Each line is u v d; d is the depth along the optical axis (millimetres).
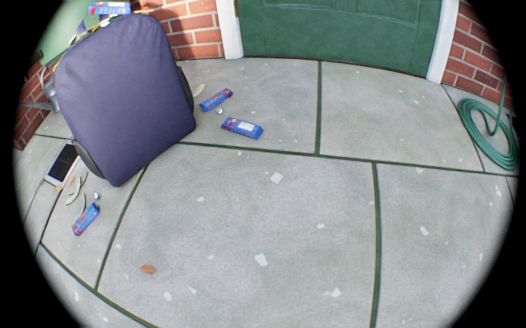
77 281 355
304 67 872
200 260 422
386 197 483
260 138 631
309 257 416
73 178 575
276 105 720
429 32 659
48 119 891
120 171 514
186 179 557
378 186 509
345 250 417
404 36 719
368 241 422
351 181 522
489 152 512
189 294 373
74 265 383
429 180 496
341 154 577
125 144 489
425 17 617
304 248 429
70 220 473
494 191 427
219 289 382
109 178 501
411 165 540
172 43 953
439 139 585
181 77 558
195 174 566
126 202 521
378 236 430
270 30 851
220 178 554
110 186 552
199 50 971
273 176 548
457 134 594
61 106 324
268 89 781
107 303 336
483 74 664
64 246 415
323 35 823
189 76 896
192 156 606
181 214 494
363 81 795
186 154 612
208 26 870
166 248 439
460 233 383
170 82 512
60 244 416
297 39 861
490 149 517
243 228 467
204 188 537
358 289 359
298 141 615
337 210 477
